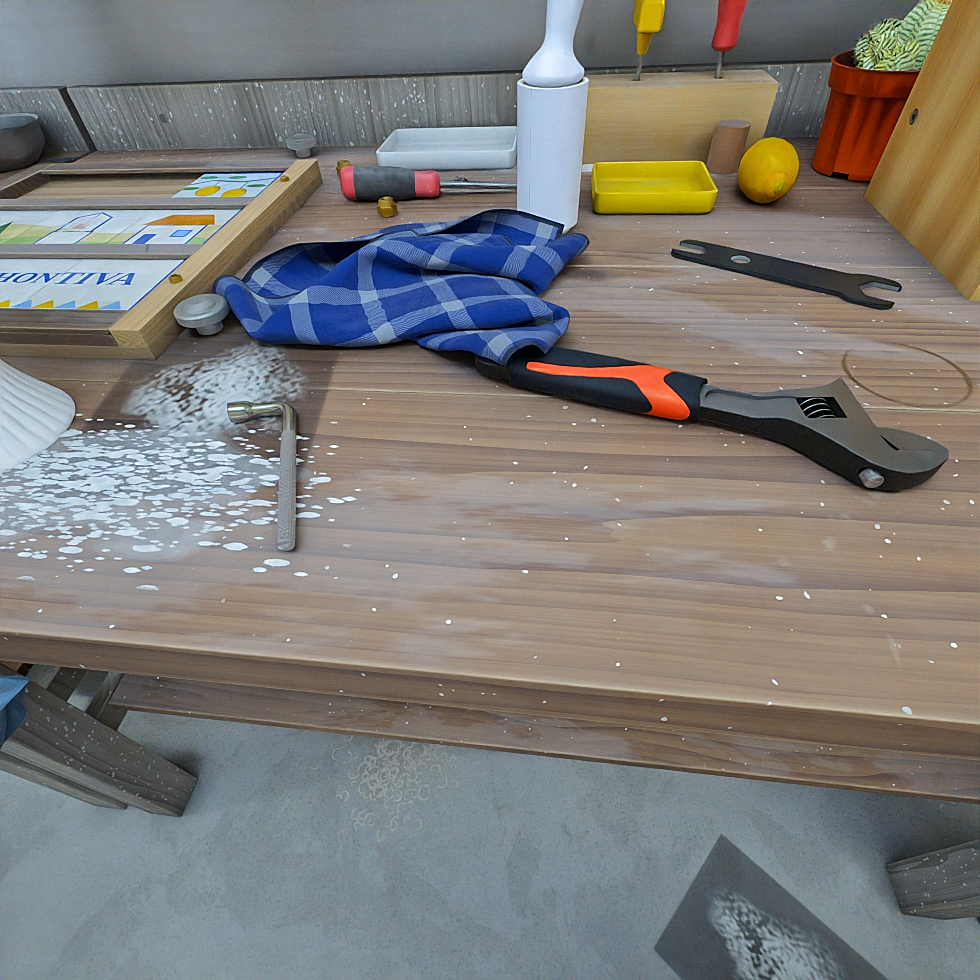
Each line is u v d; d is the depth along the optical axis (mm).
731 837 826
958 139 382
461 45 620
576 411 303
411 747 937
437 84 633
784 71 587
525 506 256
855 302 367
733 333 350
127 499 270
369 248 369
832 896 772
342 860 829
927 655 197
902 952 728
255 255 470
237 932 775
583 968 732
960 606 210
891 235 439
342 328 346
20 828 880
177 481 279
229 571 238
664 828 838
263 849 844
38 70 689
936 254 397
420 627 215
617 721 218
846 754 627
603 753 640
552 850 826
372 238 423
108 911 799
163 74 676
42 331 353
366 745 944
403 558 238
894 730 192
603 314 374
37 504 270
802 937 743
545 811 862
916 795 604
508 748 651
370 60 641
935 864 697
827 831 826
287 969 745
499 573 231
